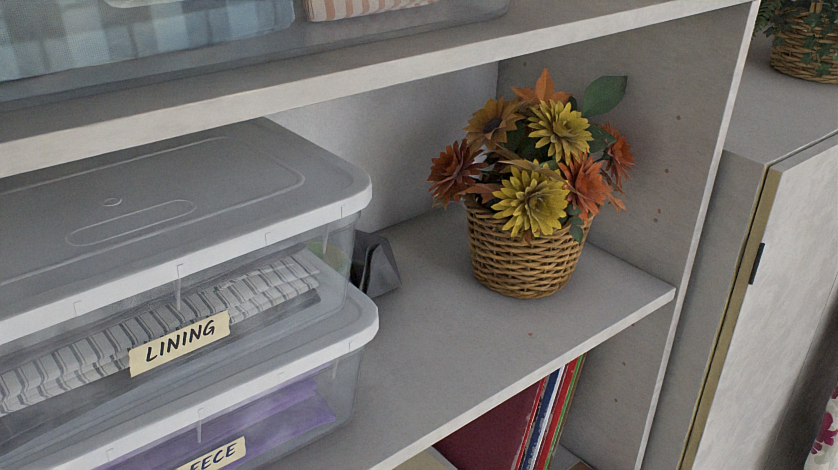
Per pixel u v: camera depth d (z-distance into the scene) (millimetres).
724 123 798
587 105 856
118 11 425
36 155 353
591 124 862
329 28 527
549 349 789
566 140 794
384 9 547
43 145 353
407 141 963
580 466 1097
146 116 380
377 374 745
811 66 1044
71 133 359
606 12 597
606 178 870
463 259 937
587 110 856
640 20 622
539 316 839
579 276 913
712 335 915
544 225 762
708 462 1047
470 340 798
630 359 993
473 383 739
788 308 998
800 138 869
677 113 831
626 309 857
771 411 1153
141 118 379
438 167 825
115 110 380
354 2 526
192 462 568
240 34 478
